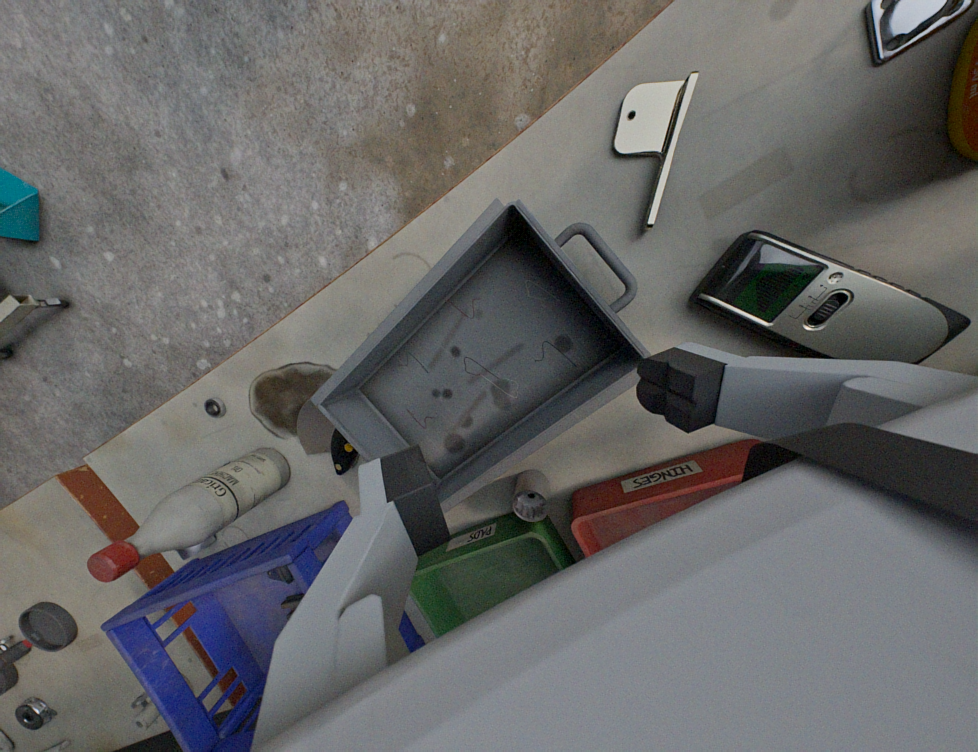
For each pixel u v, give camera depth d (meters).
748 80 0.284
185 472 0.567
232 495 0.427
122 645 0.520
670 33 0.288
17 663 0.813
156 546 0.374
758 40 0.279
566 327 0.359
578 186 0.326
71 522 0.663
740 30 0.279
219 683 0.695
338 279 0.412
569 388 0.374
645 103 0.296
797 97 0.281
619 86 0.302
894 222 0.287
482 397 0.404
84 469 0.668
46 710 0.828
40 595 0.739
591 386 0.327
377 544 0.057
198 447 0.546
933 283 0.292
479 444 0.422
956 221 0.282
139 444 0.573
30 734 0.869
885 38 0.265
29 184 1.469
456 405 0.415
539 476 0.404
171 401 0.533
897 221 0.287
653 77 0.296
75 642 0.756
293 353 0.457
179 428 0.544
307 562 0.417
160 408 0.542
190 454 0.554
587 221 0.332
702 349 0.090
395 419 0.442
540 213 0.340
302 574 0.407
